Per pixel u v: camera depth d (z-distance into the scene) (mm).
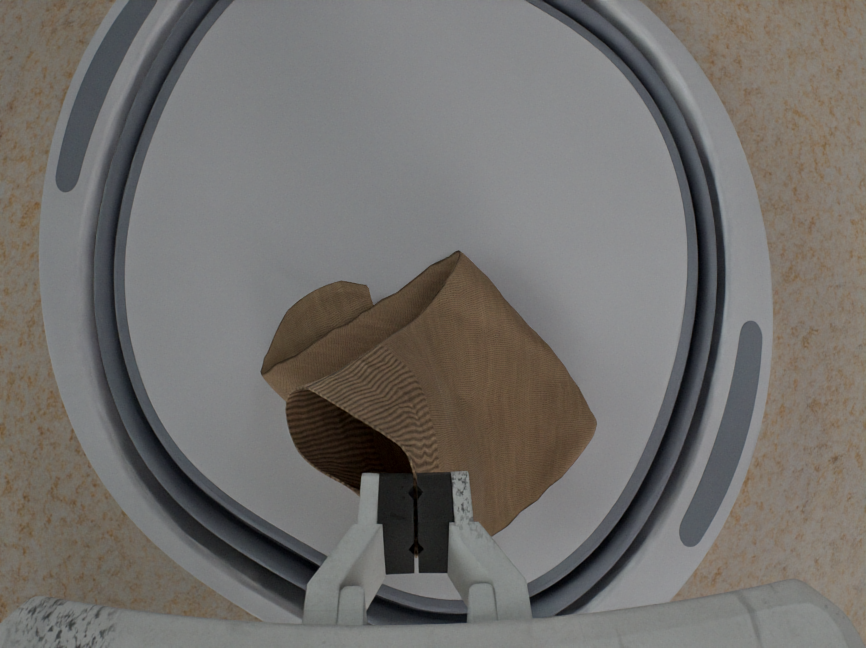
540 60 249
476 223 244
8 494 258
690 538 243
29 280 265
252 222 239
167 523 232
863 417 285
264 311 237
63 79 272
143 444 235
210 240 237
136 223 236
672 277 247
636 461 242
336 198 241
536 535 238
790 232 288
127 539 261
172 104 240
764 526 278
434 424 187
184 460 232
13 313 264
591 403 242
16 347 263
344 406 166
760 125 291
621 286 245
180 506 251
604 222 247
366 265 240
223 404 234
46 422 262
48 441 261
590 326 244
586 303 244
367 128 244
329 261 240
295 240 239
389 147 244
